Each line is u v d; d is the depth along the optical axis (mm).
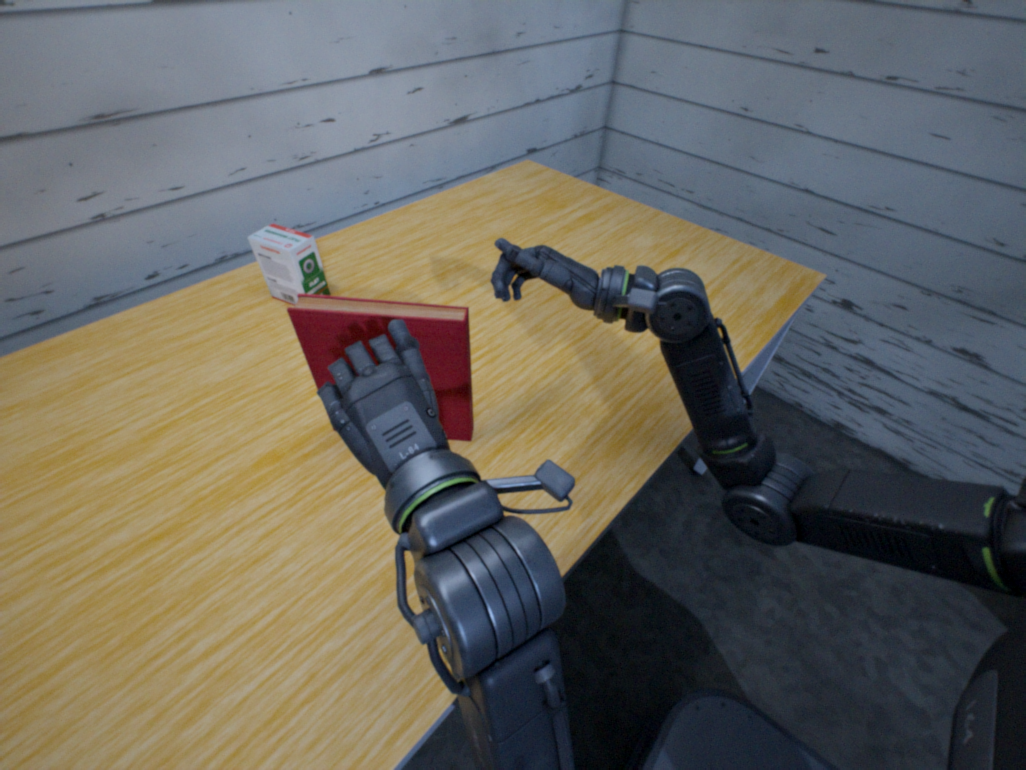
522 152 1457
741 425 551
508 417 672
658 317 499
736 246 1043
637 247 1024
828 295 1449
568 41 1355
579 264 521
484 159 1361
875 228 1281
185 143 839
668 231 1080
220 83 831
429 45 1066
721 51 1325
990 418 1314
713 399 542
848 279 1388
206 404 669
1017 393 1244
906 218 1224
